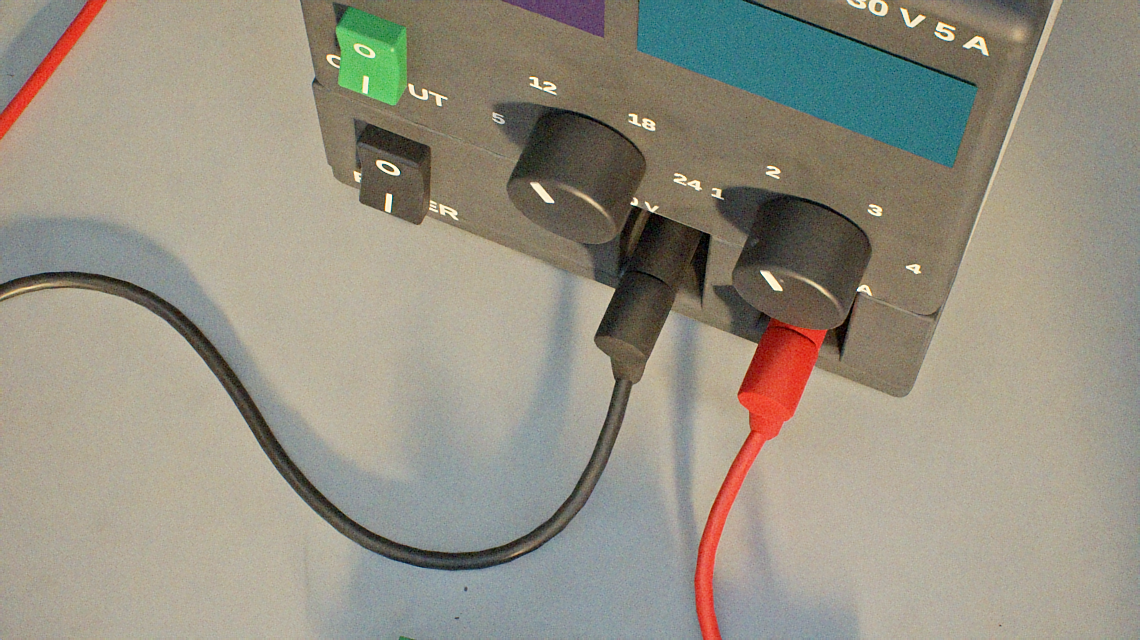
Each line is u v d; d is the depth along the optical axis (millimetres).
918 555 488
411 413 499
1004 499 493
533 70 426
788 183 425
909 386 483
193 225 515
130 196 518
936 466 496
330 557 487
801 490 494
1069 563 488
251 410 495
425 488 493
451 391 501
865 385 491
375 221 516
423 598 484
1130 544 490
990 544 489
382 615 483
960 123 381
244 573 486
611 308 468
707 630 477
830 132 402
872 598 485
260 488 493
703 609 478
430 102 455
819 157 412
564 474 494
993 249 515
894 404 501
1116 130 526
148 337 505
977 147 387
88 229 515
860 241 429
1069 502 493
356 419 499
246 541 488
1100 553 489
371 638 481
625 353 468
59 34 533
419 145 473
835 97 390
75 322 506
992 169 422
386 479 494
